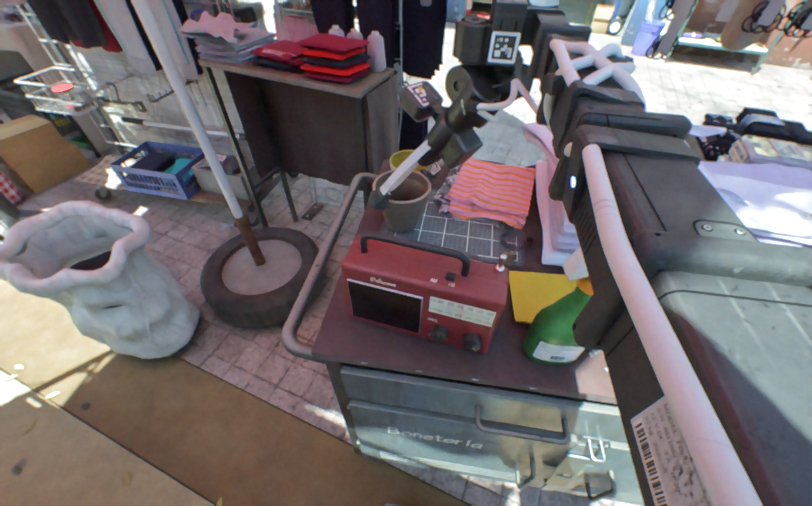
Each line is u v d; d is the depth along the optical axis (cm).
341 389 64.2
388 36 115.8
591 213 16.3
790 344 8.8
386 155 122.5
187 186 173.7
